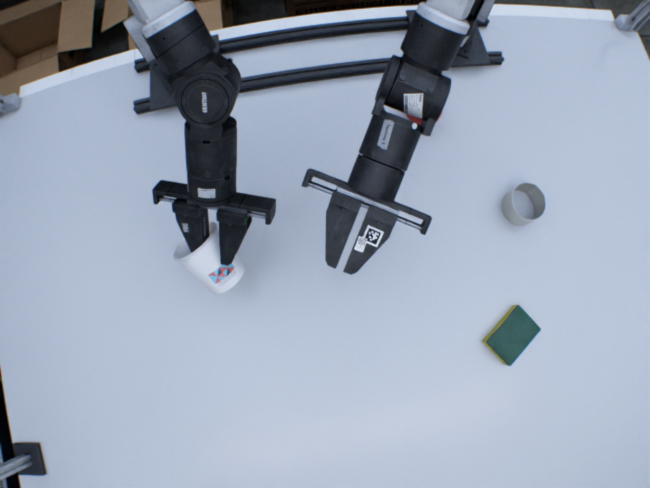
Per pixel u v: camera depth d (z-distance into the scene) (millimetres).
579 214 713
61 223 711
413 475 645
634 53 773
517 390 666
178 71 418
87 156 731
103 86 754
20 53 1601
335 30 746
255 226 709
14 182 724
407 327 684
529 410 660
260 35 745
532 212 713
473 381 669
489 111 743
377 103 475
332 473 647
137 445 651
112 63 765
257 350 678
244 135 734
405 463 649
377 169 483
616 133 740
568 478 638
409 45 437
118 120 741
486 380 669
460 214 712
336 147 730
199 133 448
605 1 1684
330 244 524
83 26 1415
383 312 688
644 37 1656
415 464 648
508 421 658
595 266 698
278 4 1649
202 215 542
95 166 727
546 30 776
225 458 650
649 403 656
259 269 698
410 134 475
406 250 703
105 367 672
